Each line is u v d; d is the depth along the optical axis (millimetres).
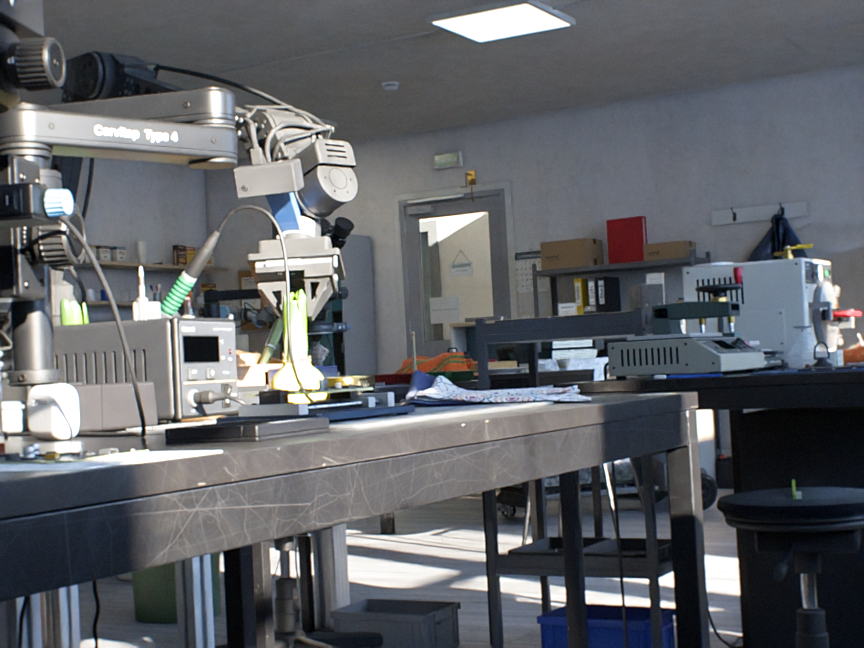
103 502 712
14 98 887
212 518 792
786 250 3095
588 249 9548
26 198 841
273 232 1592
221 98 1136
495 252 10289
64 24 6931
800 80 9148
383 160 10775
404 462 984
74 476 694
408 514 7313
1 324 8909
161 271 11112
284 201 1528
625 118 9767
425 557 5626
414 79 8689
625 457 1356
